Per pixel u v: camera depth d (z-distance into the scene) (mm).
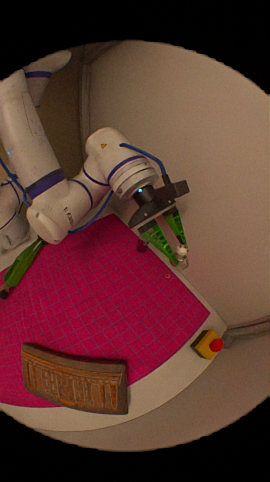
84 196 229
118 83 116
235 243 181
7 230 355
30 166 123
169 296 332
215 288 269
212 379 108
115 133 168
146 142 235
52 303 297
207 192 191
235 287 206
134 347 239
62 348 216
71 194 204
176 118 133
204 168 167
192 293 335
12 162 105
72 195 205
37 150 115
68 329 256
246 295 177
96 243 450
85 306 305
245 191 121
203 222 234
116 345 241
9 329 202
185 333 256
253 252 146
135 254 426
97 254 420
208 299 307
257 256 139
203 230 243
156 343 245
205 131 114
